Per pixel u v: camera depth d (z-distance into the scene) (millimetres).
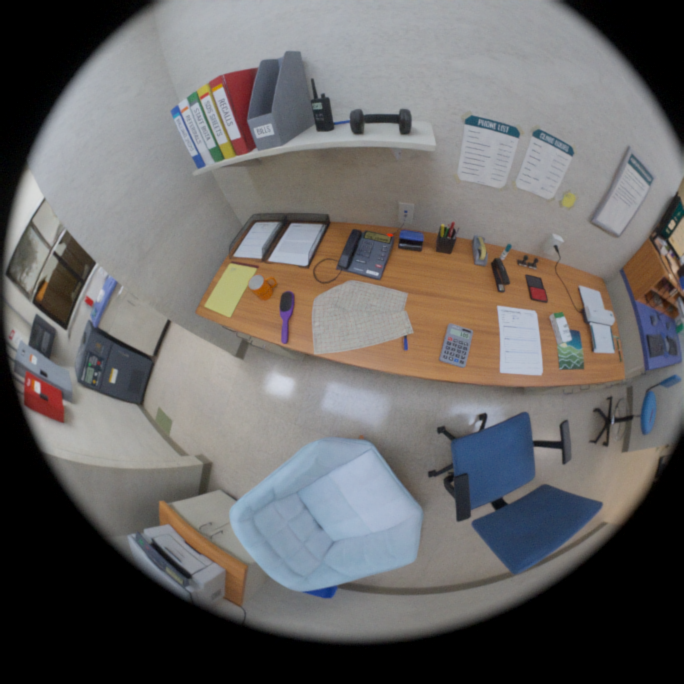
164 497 404
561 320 599
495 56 226
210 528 347
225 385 1334
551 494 261
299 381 1340
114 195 362
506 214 730
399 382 1281
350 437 1110
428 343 683
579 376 480
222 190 1000
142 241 577
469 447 654
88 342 632
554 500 216
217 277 955
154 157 491
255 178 900
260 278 825
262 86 376
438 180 721
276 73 392
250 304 841
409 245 905
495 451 612
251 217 1178
